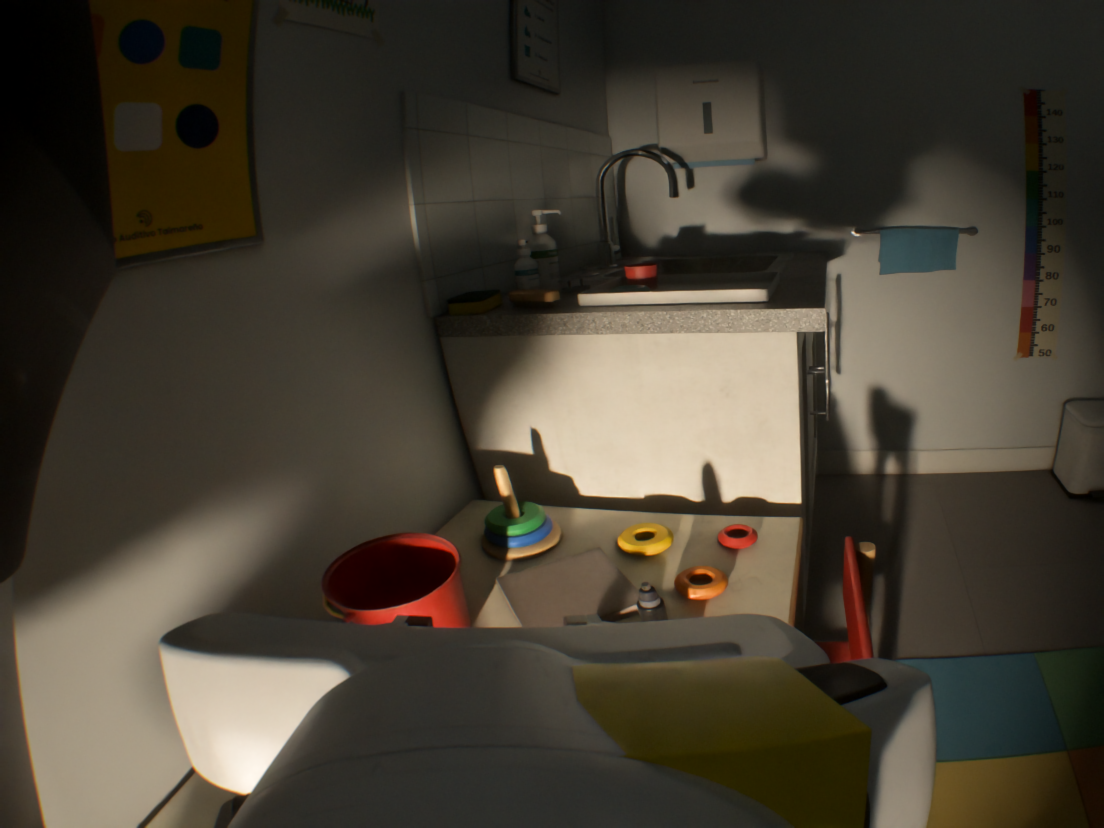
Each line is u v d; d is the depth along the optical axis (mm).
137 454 374
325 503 640
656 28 1550
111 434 346
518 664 83
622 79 1616
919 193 1658
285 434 586
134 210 359
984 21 1450
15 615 188
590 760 53
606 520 884
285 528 563
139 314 386
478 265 1025
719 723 69
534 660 87
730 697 79
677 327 859
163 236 400
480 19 937
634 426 924
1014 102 1530
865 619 589
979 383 1843
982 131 1572
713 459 931
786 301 894
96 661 251
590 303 917
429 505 867
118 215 341
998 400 1856
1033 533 1533
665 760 58
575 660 94
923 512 1706
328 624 143
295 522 581
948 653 1093
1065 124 1532
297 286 612
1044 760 755
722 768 59
